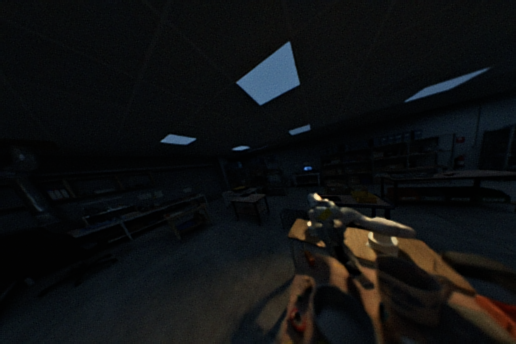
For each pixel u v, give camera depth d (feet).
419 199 7.102
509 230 4.510
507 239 4.156
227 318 3.138
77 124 4.530
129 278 5.033
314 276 1.915
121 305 3.925
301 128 9.878
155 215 11.503
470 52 3.901
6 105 3.187
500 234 4.398
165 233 8.867
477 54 4.055
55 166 7.441
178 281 4.511
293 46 2.769
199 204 8.572
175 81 3.251
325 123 9.558
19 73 2.455
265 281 3.986
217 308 3.406
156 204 10.526
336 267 2.011
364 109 7.722
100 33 2.027
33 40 1.987
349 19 2.395
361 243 2.448
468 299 1.371
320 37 2.664
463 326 1.180
